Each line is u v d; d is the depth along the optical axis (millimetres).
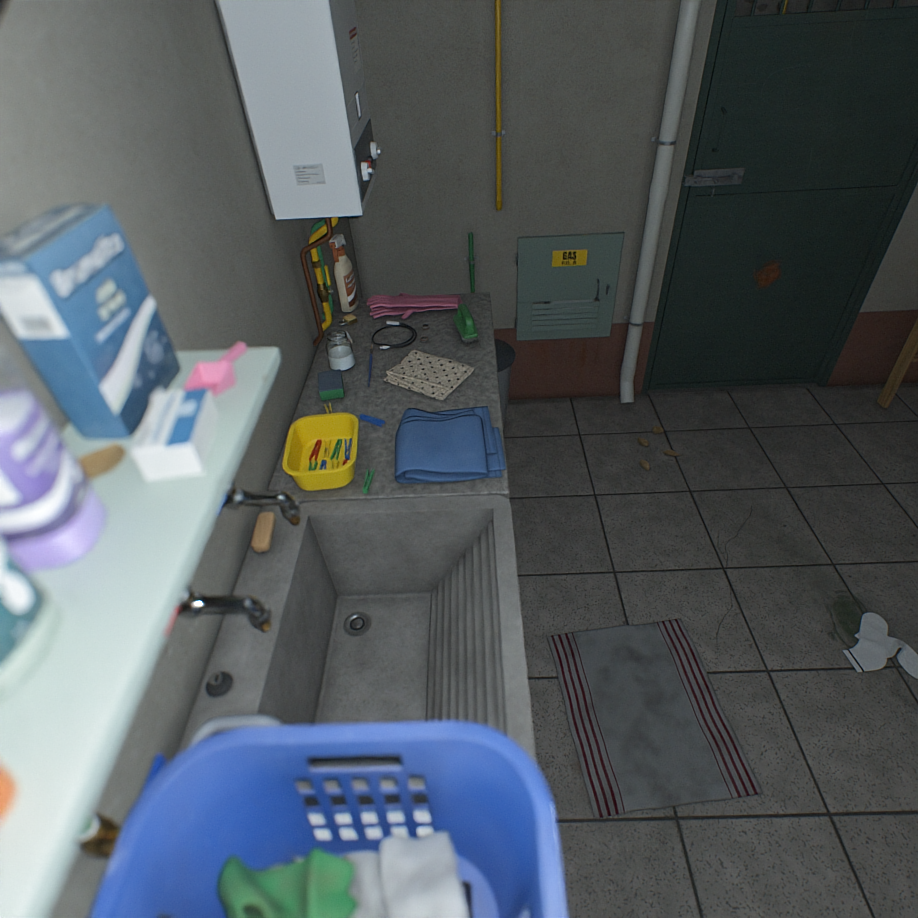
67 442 657
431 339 1796
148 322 687
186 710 932
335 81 1233
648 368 2861
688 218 2375
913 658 1830
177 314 955
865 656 1844
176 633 911
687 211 2356
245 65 1213
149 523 555
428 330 1839
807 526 2261
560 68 2025
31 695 428
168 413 619
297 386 1585
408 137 2165
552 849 550
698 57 2007
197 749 636
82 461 619
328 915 583
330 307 1861
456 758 655
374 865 638
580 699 1782
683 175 2264
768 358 2845
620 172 2254
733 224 2406
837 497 2369
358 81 1441
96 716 414
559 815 1551
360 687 1260
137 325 666
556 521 2342
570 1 1901
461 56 1999
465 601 1235
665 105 2056
